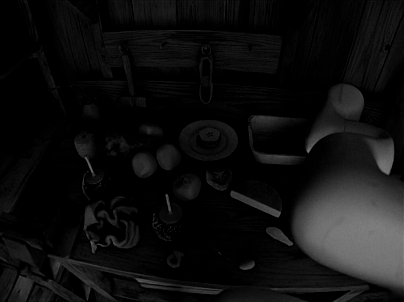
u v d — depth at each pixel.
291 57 0.691
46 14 0.703
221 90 0.789
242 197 0.642
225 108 0.837
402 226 0.129
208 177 0.684
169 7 0.681
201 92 0.757
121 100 0.795
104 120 0.871
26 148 0.789
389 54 0.673
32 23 0.627
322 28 0.665
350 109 0.387
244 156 0.769
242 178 0.710
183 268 0.535
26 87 0.940
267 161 0.729
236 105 0.823
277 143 0.801
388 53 0.672
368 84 0.768
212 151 0.776
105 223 0.600
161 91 0.815
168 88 0.804
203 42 0.679
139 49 0.712
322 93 0.748
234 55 0.698
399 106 0.670
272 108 0.814
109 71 0.791
